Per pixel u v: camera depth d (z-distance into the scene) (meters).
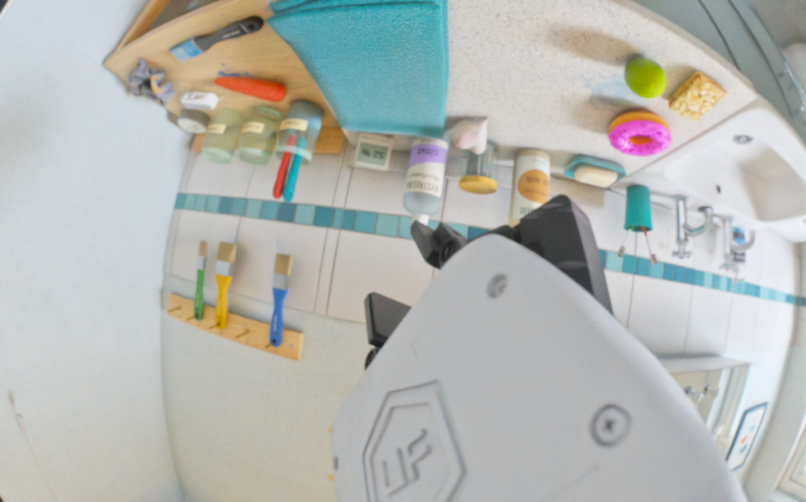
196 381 0.632
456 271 0.071
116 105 0.375
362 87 0.370
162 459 0.563
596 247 0.072
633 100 0.282
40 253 0.241
